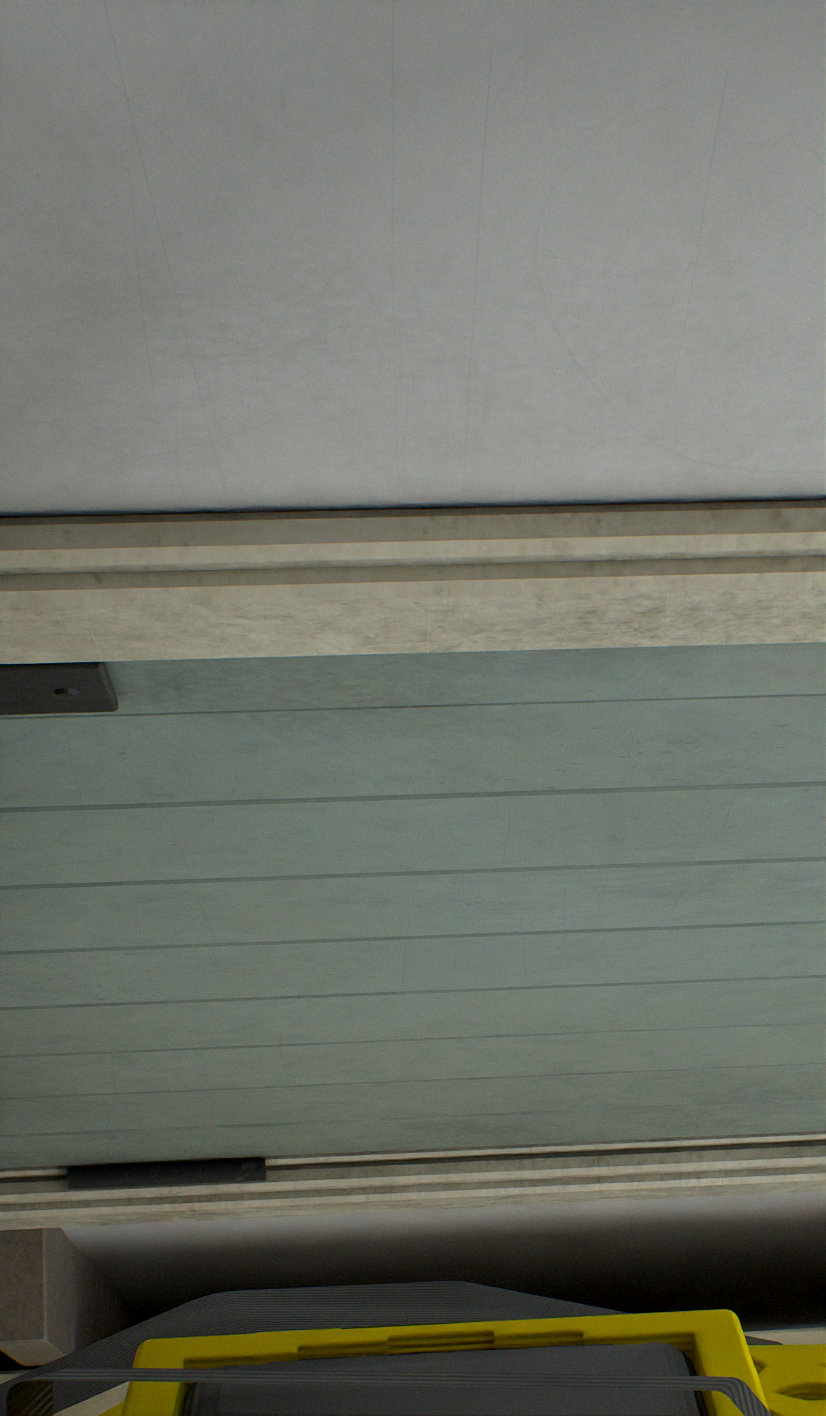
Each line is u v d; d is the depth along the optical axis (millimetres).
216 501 751
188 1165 1672
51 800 999
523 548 761
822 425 729
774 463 750
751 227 626
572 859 1113
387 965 1258
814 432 733
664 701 939
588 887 1154
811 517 769
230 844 1064
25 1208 1682
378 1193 1703
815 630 809
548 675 905
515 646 806
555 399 704
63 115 565
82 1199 1682
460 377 689
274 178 593
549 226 620
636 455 740
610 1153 1711
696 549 767
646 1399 150
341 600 764
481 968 1274
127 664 871
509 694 920
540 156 591
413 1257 2096
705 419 721
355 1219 1910
